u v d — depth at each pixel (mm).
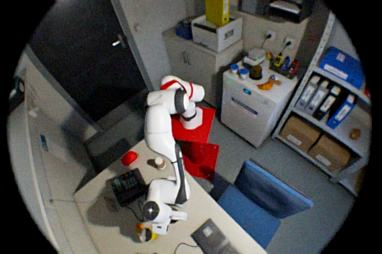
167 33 1999
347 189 1449
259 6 1272
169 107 670
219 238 820
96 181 1118
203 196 979
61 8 1171
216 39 1488
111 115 2264
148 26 1868
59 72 1495
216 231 846
